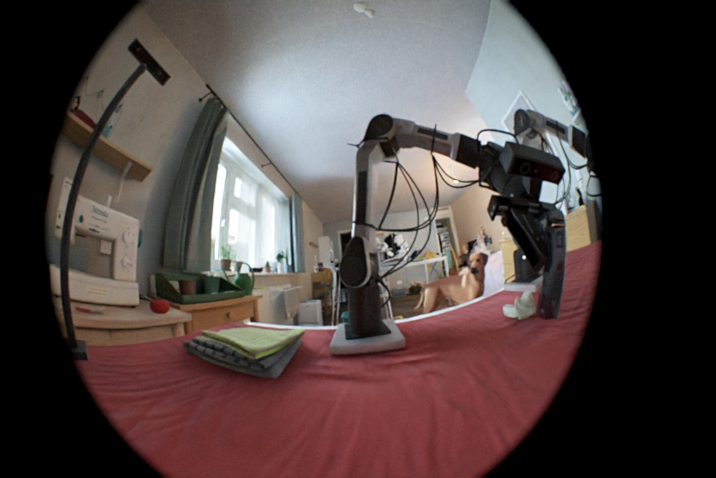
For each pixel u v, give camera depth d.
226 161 1.572
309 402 0.129
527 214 0.099
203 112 0.884
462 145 0.218
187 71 0.703
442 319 0.292
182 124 0.797
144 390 0.057
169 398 0.073
